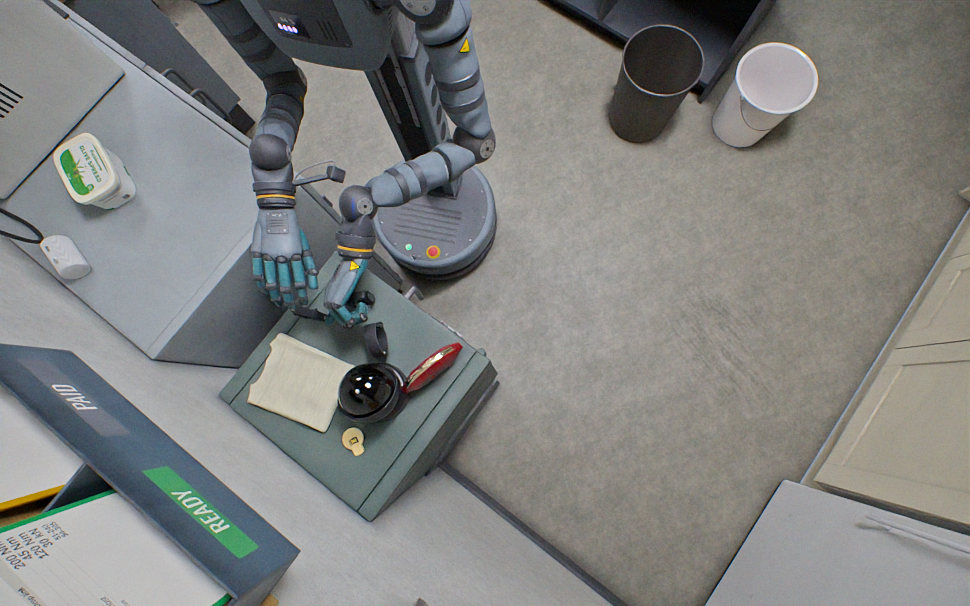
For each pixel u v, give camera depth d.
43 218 0.868
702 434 1.573
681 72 1.604
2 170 0.838
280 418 0.843
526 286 1.689
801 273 1.657
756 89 1.716
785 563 1.254
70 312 0.772
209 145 0.881
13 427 0.416
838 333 1.614
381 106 1.093
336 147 1.820
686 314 1.647
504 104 1.823
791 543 1.281
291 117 0.776
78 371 0.489
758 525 1.455
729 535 1.513
